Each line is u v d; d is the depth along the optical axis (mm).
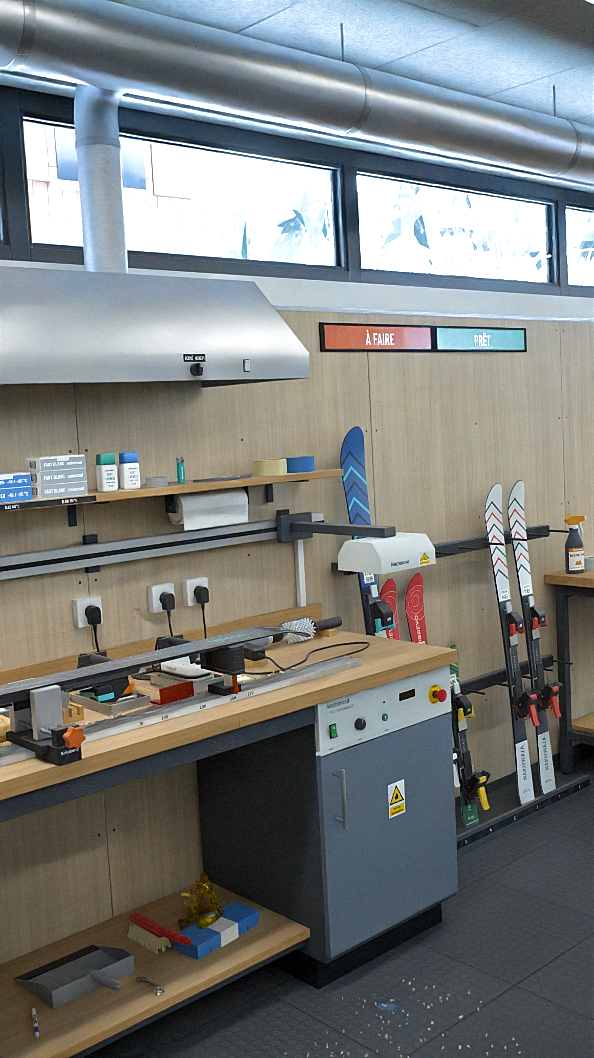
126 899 3213
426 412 4053
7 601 2913
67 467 2805
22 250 2995
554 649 4687
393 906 3133
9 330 2404
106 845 3157
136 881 3235
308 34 3233
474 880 3680
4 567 2833
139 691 2947
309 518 3540
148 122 3262
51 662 2988
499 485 4187
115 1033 2583
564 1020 2816
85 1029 2567
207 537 3288
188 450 3305
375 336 3837
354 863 3014
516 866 3774
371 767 3046
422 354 4025
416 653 3228
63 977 2809
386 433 3907
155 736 2512
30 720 2479
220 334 2807
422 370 4028
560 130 3758
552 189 4692
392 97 3171
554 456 4632
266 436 3518
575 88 3935
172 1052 2767
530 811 4171
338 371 3730
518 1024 2809
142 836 3243
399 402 3949
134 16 2572
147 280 2827
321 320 3666
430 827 3233
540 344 4532
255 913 3039
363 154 3893
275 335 2936
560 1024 2799
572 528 4560
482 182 4362
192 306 2841
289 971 3121
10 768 2330
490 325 4296
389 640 3434
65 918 3073
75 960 2895
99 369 2506
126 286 2759
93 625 3035
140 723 2591
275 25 3144
